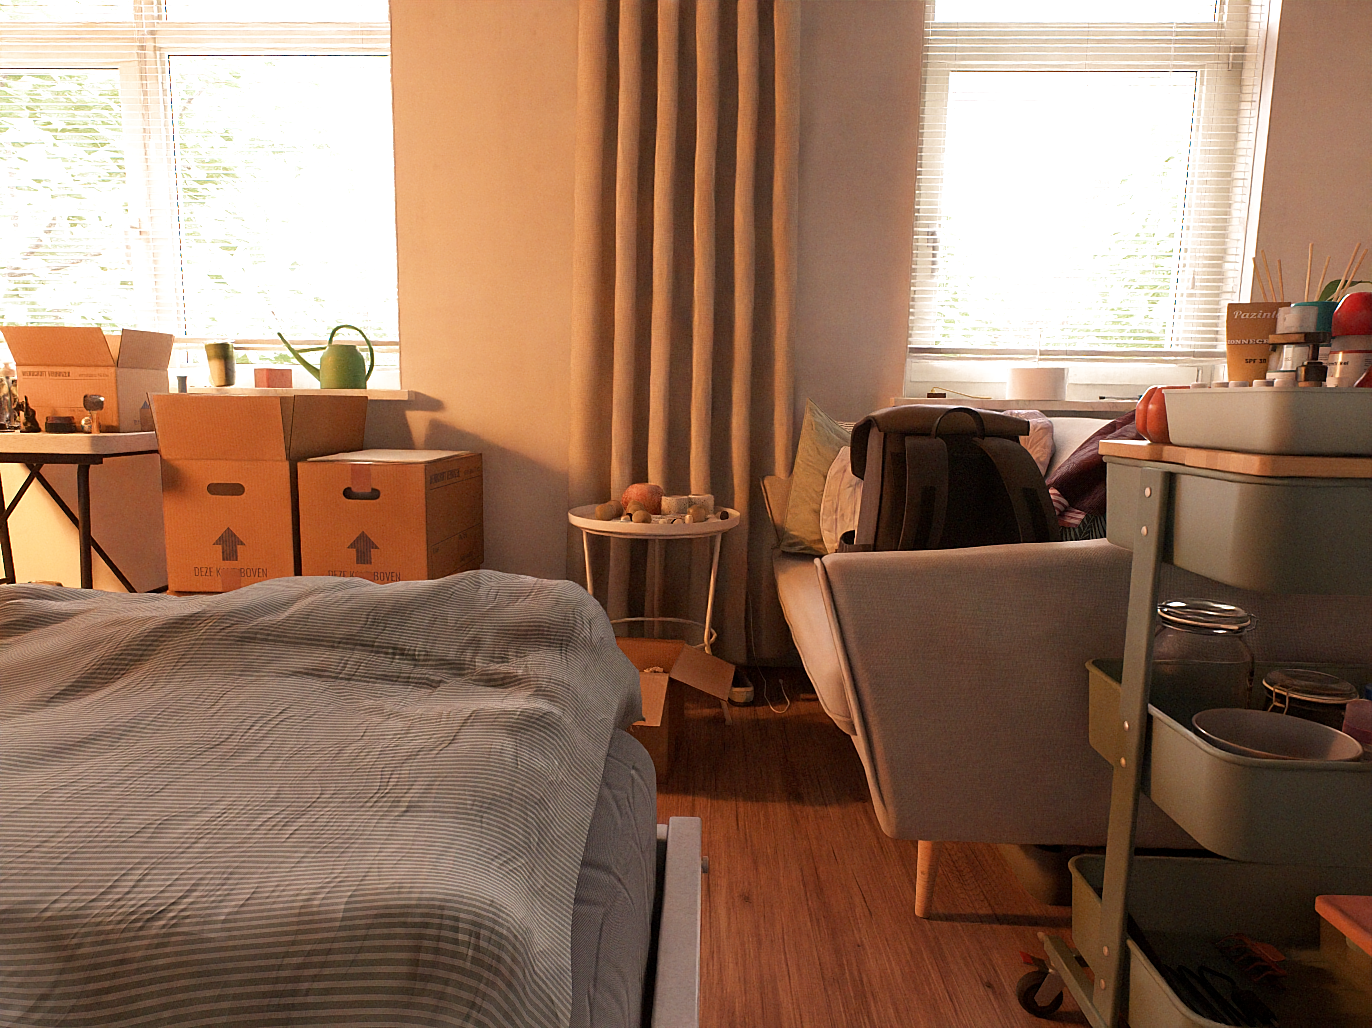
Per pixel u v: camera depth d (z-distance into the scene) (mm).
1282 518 789
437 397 2653
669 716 1861
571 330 2560
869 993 1221
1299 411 776
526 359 2627
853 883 1501
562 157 2542
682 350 2560
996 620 1182
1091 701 1114
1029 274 2606
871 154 2509
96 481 2729
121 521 2744
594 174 2435
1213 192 2632
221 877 312
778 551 2419
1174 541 929
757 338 2568
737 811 1758
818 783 1893
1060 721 1205
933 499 1274
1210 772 851
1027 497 1277
